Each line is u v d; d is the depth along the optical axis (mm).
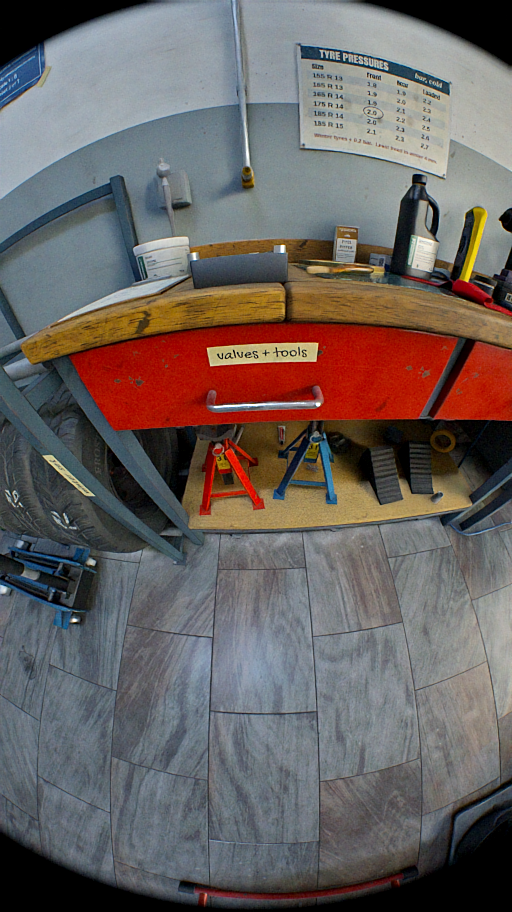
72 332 187
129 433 387
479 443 691
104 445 477
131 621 629
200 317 191
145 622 631
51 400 411
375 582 689
